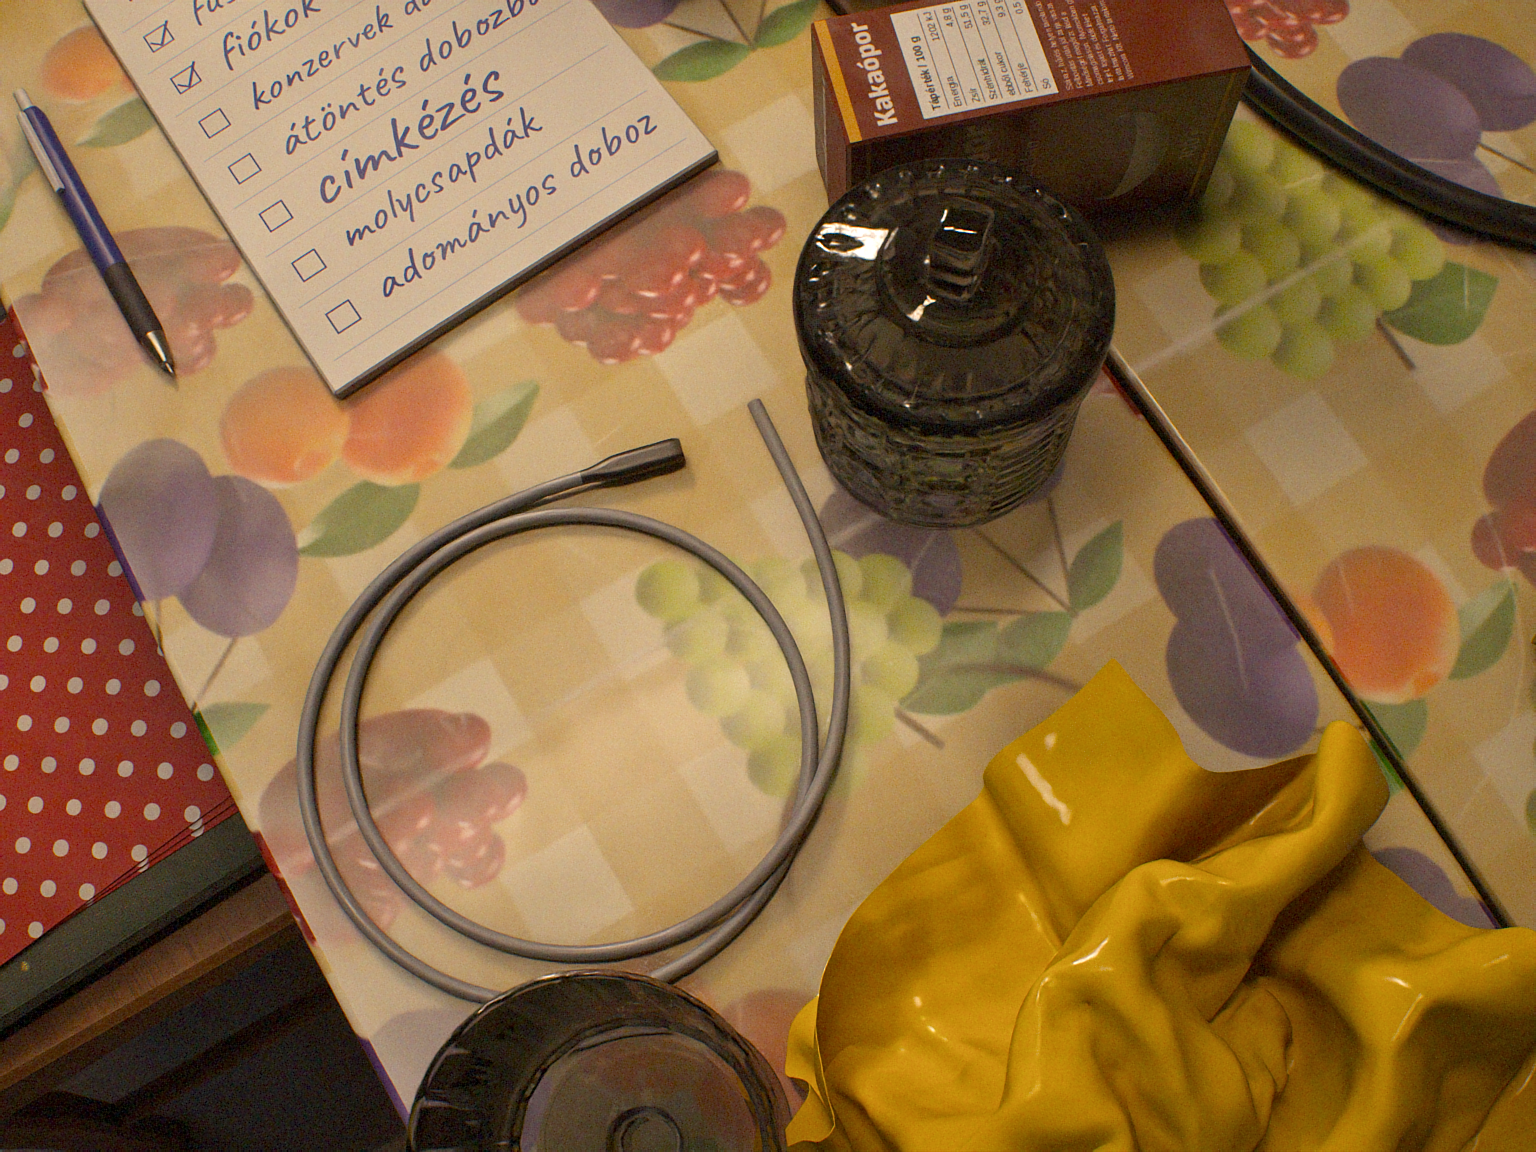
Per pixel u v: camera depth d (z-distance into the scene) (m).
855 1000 0.440
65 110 0.562
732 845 0.476
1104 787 0.445
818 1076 0.417
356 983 0.469
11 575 0.795
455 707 0.491
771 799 0.479
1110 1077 0.392
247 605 0.504
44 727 0.771
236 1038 1.025
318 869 0.479
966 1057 0.430
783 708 0.487
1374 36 0.546
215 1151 1.175
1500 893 0.461
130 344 0.532
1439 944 0.420
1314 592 0.490
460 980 0.464
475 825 0.481
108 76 0.565
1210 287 0.520
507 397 0.520
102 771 0.763
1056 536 0.498
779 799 0.479
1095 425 0.508
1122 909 0.395
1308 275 0.520
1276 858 0.399
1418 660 0.482
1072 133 0.471
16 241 0.547
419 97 0.548
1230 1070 0.398
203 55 0.558
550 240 0.529
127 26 0.565
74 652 0.781
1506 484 0.497
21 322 0.537
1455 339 0.512
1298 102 0.522
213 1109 1.184
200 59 0.558
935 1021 0.444
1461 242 0.522
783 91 0.548
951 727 0.483
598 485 0.510
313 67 0.554
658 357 0.521
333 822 0.483
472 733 0.489
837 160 0.479
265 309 0.533
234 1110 1.183
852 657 0.490
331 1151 1.172
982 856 0.466
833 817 0.477
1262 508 0.498
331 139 0.545
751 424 0.513
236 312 0.534
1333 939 0.425
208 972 0.765
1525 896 0.460
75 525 0.801
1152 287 0.521
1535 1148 0.425
